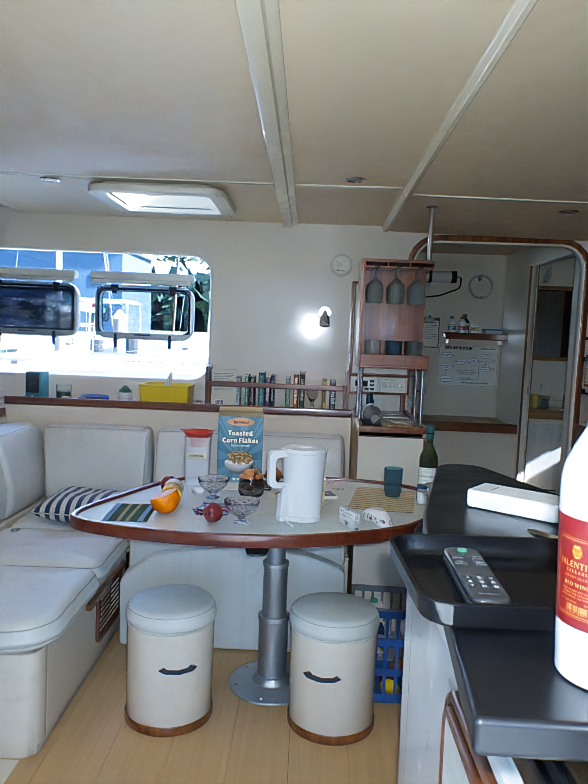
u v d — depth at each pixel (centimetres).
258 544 214.9
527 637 64.1
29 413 367.8
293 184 286.1
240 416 290.8
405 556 83.9
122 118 214.0
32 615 219.5
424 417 520.0
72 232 380.3
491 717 50.7
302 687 233.2
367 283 330.0
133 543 303.0
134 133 228.5
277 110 197.7
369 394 336.2
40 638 216.1
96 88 189.9
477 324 532.9
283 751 226.1
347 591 341.8
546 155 224.8
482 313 532.0
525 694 54.0
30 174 290.5
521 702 52.8
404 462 310.9
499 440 488.5
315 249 377.9
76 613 237.0
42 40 161.6
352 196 306.9
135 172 280.3
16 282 383.2
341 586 290.6
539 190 270.4
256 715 246.0
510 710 51.6
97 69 176.8
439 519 103.2
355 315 368.1
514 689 54.6
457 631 64.7
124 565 308.5
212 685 265.0
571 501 55.0
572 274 527.1
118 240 380.1
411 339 331.9
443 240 375.6
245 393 372.4
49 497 323.1
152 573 292.3
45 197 337.7
